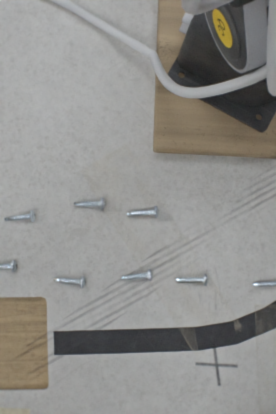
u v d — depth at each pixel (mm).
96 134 547
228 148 538
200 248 538
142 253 535
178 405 519
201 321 530
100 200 530
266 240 542
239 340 529
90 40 559
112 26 550
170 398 519
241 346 528
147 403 518
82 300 527
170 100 541
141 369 521
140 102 553
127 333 525
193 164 548
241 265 538
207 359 525
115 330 525
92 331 523
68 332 522
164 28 550
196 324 529
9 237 531
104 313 526
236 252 539
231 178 548
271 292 536
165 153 548
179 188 544
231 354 527
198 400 520
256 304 534
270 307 534
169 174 545
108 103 551
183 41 507
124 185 542
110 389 518
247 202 546
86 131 547
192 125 539
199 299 532
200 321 529
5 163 539
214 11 422
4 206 534
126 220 538
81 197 539
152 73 557
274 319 533
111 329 525
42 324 528
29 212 535
